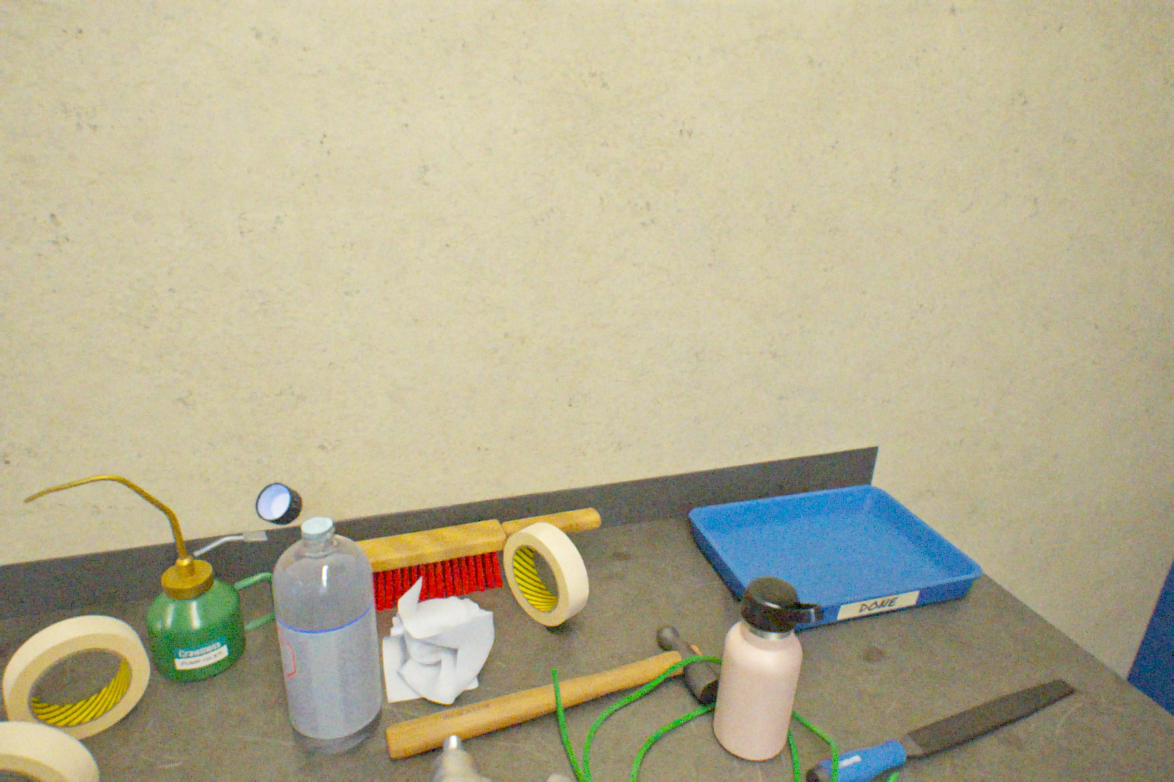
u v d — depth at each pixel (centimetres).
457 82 81.8
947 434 125.4
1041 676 84.5
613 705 77.8
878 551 105.4
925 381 119.5
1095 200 117.4
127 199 75.9
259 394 87.1
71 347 79.0
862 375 114.8
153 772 68.9
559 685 76.9
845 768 69.3
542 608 89.3
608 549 104.1
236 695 77.7
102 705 73.1
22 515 83.5
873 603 91.6
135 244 77.5
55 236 75.0
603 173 90.7
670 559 102.5
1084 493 143.3
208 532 91.0
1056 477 138.8
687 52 88.6
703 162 94.2
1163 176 120.2
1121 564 156.1
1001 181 110.1
